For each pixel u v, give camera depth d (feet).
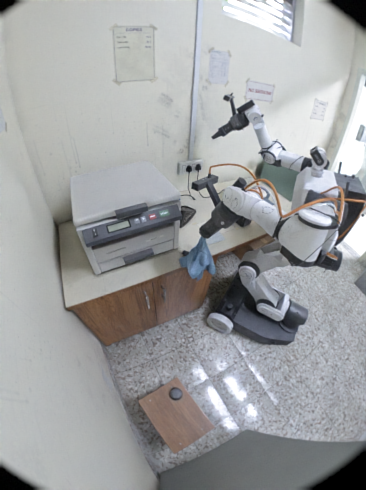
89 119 2.759
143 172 2.983
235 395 3.504
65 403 1.294
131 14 1.800
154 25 2.050
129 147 3.413
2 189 1.543
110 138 3.141
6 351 0.913
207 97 3.318
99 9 1.571
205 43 2.520
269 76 3.392
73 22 1.579
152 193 2.530
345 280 5.649
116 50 2.161
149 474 1.899
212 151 4.270
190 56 2.631
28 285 1.659
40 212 2.790
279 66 3.263
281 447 1.510
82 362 2.318
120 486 1.003
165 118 3.312
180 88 3.008
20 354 1.056
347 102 4.671
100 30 1.837
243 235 3.578
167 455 2.574
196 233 3.586
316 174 2.206
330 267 2.690
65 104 2.421
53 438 0.817
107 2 1.522
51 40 1.641
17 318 1.233
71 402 1.410
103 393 2.494
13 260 1.492
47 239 2.825
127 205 2.332
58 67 1.985
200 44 2.482
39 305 1.756
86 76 2.271
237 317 4.363
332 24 2.457
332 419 2.657
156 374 3.879
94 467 0.955
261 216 1.578
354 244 7.014
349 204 1.933
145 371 3.918
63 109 2.458
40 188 3.088
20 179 2.121
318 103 4.476
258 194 1.880
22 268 1.640
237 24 2.349
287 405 3.185
